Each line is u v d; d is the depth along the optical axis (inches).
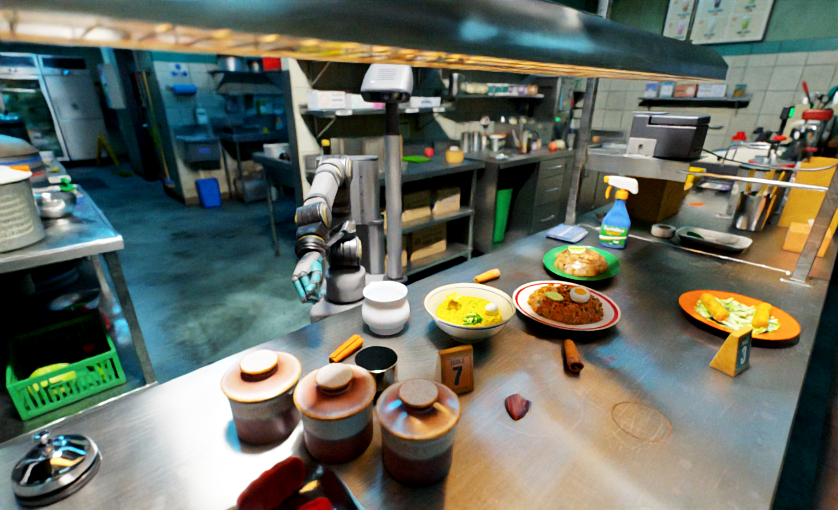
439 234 124.97
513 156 130.00
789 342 31.58
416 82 124.56
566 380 27.30
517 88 153.88
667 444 22.33
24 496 18.80
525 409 24.29
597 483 20.07
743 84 145.04
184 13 8.81
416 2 12.87
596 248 48.25
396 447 19.19
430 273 128.39
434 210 121.55
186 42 13.66
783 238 54.55
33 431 59.61
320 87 103.71
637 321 34.44
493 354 30.00
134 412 24.44
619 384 26.94
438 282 41.45
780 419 24.08
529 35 17.16
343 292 49.50
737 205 58.09
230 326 98.80
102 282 100.28
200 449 21.91
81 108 304.55
